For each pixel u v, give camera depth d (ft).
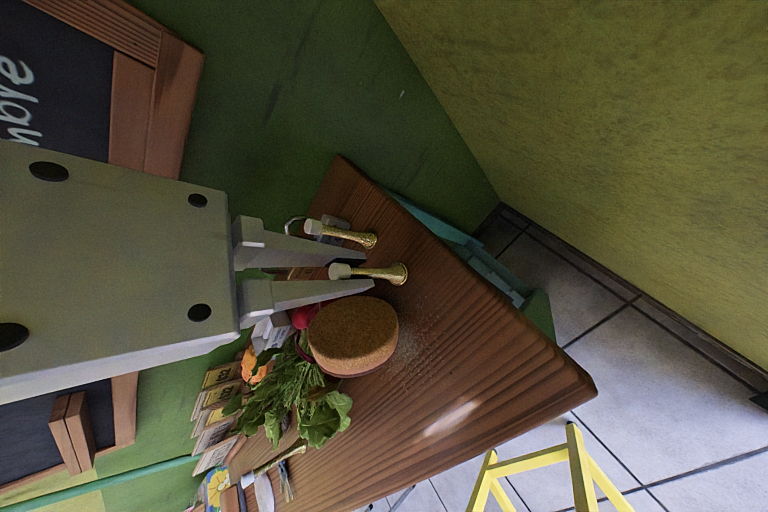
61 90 0.431
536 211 1.882
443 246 0.602
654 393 1.815
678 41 0.301
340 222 0.815
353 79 0.824
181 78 0.425
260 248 0.320
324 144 0.946
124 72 0.451
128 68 0.451
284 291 0.324
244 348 1.605
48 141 0.466
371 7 0.693
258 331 1.255
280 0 0.572
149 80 0.481
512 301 2.065
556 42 0.429
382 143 1.112
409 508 3.293
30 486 1.347
